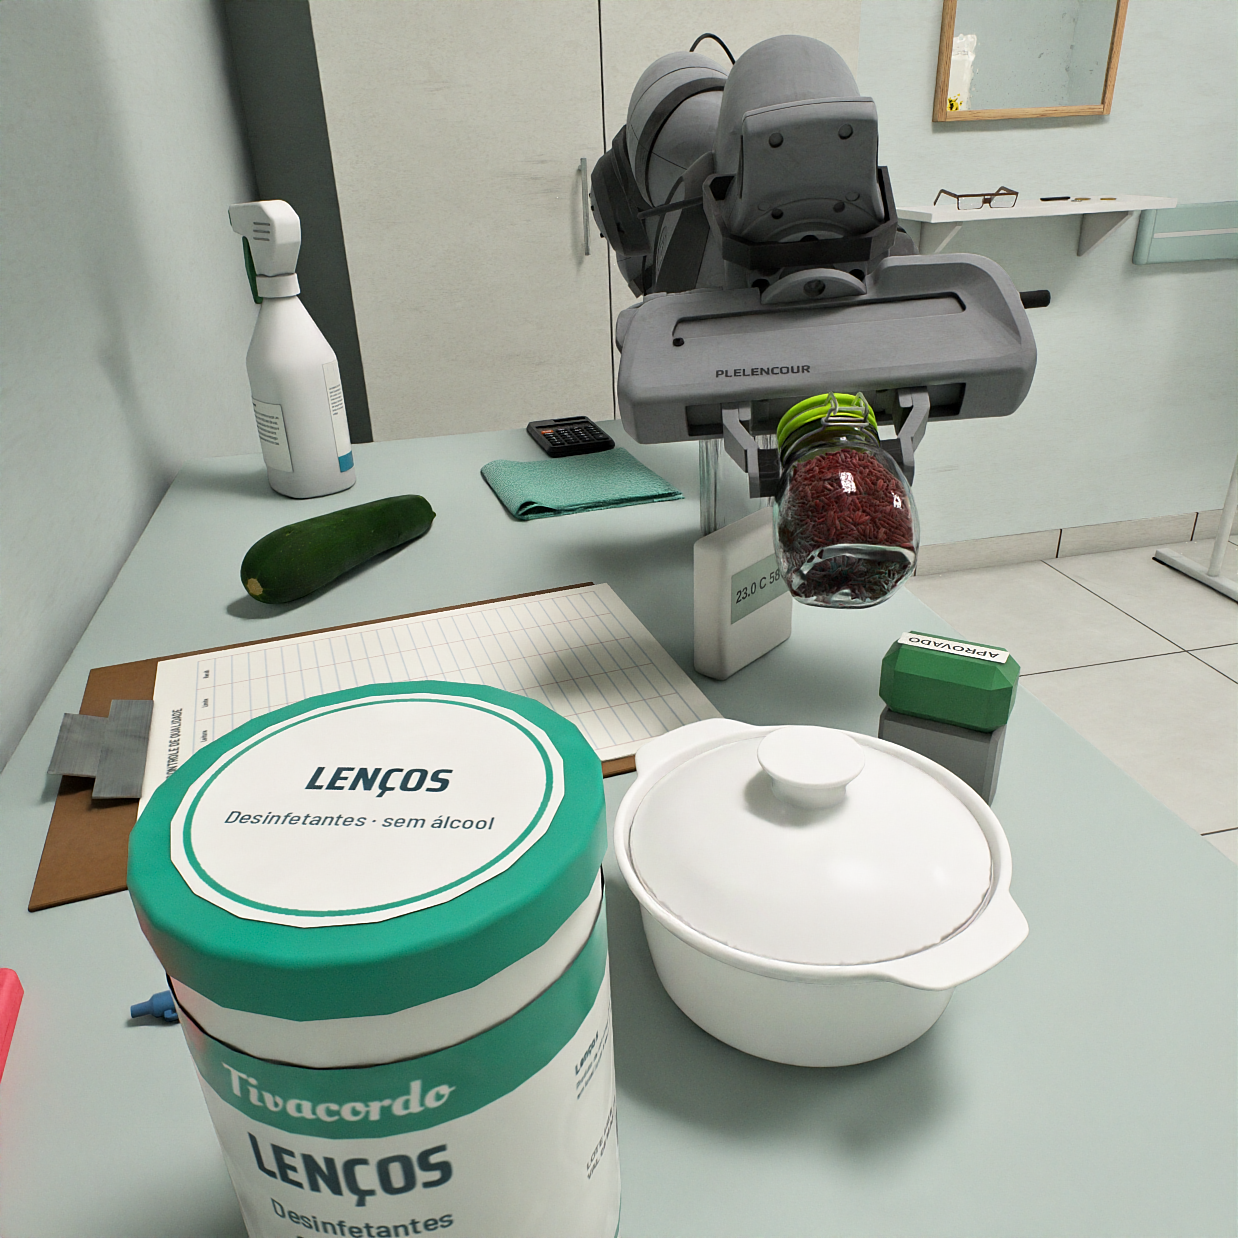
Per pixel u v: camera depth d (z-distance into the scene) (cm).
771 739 35.5
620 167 93.7
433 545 79.6
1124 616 257.1
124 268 95.4
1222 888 41.3
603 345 192.5
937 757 44.9
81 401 77.7
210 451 124.6
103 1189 31.2
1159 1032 35.0
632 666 59.4
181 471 100.5
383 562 76.8
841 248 51.7
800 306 50.5
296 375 86.1
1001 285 48.4
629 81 173.8
